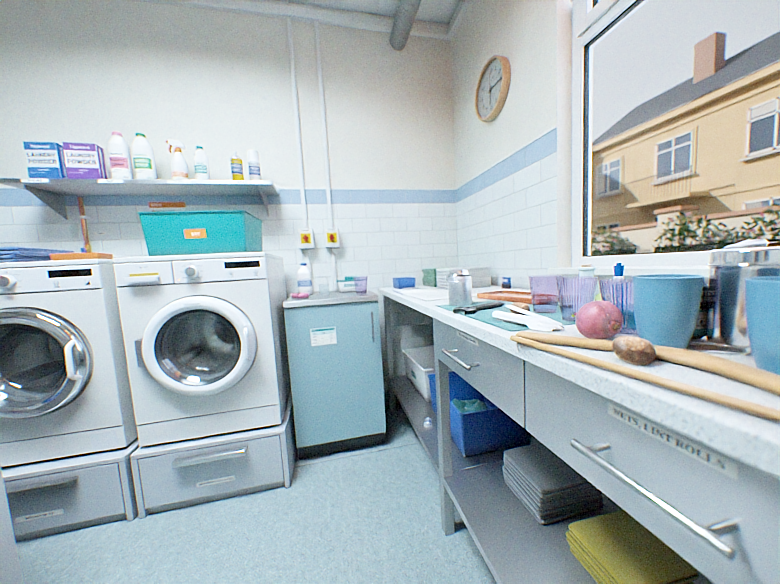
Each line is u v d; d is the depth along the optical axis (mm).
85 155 1540
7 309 1140
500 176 1633
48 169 1512
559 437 492
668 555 703
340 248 2039
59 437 1233
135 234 1761
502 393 652
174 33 1725
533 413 553
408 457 1594
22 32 1572
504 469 1046
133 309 1238
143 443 1288
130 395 1342
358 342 1592
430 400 1705
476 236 1943
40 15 1583
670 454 327
